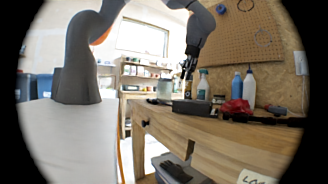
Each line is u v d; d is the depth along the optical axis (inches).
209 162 7.30
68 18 53.49
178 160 26.37
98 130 6.12
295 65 9.81
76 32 11.50
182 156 10.11
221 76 27.41
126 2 14.84
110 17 15.34
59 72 12.66
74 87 12.18
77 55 12.53
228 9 22.23
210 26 15.29
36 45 39.75
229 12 22.20
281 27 11.05
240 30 20.50
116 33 80.02
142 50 99.24
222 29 25.26
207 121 10.03
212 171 6.82
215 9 26.17
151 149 58.99
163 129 13.47
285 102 12.16
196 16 14.71
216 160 6.79
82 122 6.78
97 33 15.34
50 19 42.90
